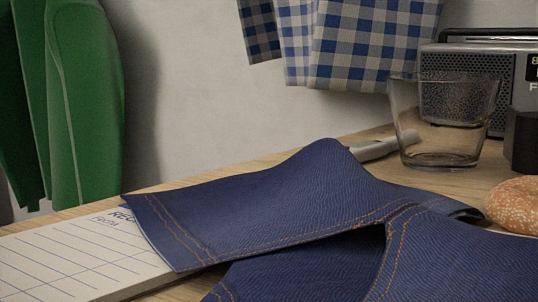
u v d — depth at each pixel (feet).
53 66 3.326
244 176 1.415
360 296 0.853
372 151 1.706
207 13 2.945
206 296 0.836
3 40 3.436
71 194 3.461
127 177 3.627
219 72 2.995
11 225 1.216
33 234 1.094
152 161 3.458
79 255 0.992
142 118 3.415
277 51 2.695
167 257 0.951
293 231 0.988
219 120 3.076
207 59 3.020
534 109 1.862
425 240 0.911
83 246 1.032
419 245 0.903
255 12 2.591
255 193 1.221
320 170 1.152
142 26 3.230
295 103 2.775
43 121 3.590
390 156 1.777
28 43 3.420
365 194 1.047
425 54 2.040
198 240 1.014
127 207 1.236
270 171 1.317
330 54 1.989
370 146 1.716
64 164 3.420
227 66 2.956
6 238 1.076
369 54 2.052
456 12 2.246
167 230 1.078
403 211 0.993
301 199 1.096
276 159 1.761
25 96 3.644
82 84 3.291
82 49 3.266
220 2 2.882
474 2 2.200
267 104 2.871
